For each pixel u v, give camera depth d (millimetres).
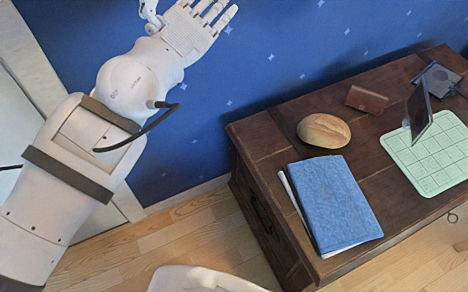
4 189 825
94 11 570
